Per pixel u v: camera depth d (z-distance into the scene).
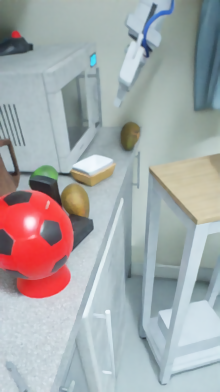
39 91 0.764
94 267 0.633
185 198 0.727
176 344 1.094
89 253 0.653
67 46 0.975
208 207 0.690
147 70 1.092
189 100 1.134
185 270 0.790
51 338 0.500
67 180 0.917
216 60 0.975
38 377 0.451
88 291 0.604
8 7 1.052
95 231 0.711
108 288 0.846
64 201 0.704
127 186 1.261
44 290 0.559
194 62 1.050
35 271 0.488
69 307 0.546
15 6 1.046
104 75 1.130
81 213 0.713
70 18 1.035
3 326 0.526
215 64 0.982
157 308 1.713
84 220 0.693
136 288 1.839
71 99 0.880
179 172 0.828
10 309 0.554
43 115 0.806
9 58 0.890
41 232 0.451
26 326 0.522
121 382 1.410
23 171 0.955
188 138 1.234
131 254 1.768
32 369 0.461
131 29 0.658
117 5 0.988
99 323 0.768
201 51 1.012
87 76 0.964
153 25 0.670
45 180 0.671
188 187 0.764
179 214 0.747
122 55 1.075
